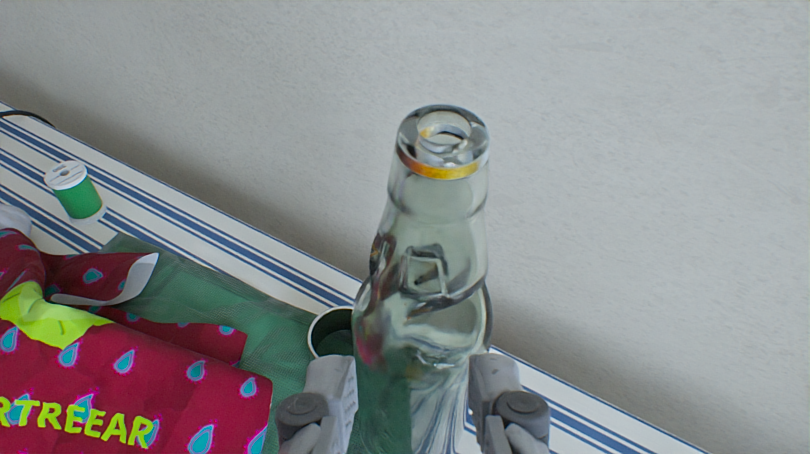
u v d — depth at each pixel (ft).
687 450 1.008
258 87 1.319
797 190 0.797
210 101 1.471
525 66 0.902
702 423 1.263
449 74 0.994
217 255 1.328
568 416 1.052
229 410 0.977
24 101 2.197
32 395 0.923
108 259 1.238
